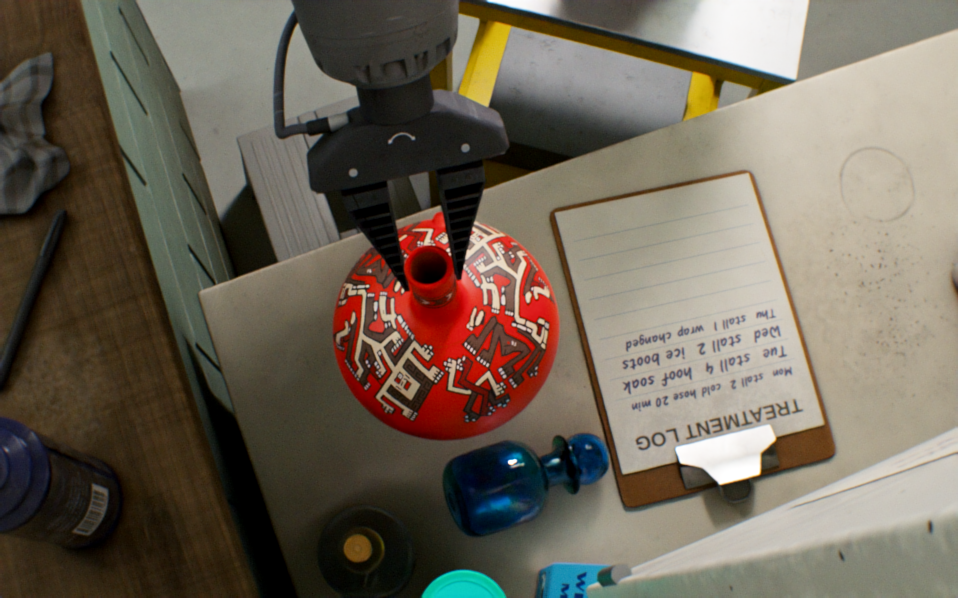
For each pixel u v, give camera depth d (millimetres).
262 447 1077
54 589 713
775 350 1100
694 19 1272
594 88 1828
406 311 848
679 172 1158
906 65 1197
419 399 842
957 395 1094
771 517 477
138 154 1265
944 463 284
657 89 1828
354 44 649
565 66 1839
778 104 1181
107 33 1336
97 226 784
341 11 635
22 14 833
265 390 1092
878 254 1135
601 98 1823
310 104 2168
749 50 1261
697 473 1066
